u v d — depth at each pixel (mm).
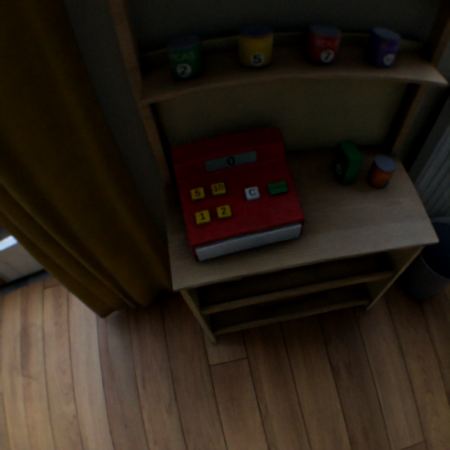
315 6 404
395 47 413
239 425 1122
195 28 407
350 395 1174
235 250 663
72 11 265
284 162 640
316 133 716
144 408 1111
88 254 762
